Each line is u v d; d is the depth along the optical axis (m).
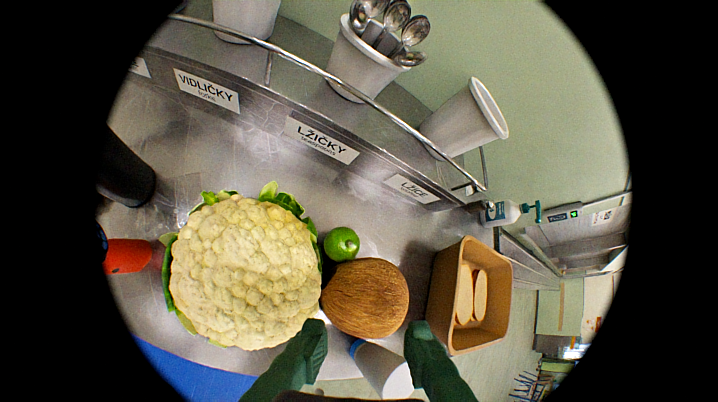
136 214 0.134
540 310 3.284
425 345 0.087
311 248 0.180
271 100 0.194
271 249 0.136
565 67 0.166
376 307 0.170
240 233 0.123
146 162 0.152
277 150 0.261
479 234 0.523
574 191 0.432
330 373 0.209
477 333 0.351
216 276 0.105
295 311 0.135
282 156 0.264
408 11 0.147
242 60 0.167
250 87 0.177
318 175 0.288
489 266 0.466
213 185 0.202
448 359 0.071
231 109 0.215
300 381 0.066
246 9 0.125
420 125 0.311
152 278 0.131
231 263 0.116
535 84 0.228
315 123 0.222
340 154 0.276
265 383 0.051
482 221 0.540
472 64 0.249
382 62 0.169
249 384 0.232
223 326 0.098
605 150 0.242
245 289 0.113
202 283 0.102
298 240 0.161
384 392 0.139
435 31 0.218
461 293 0.348
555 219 0.577
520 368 2.430
